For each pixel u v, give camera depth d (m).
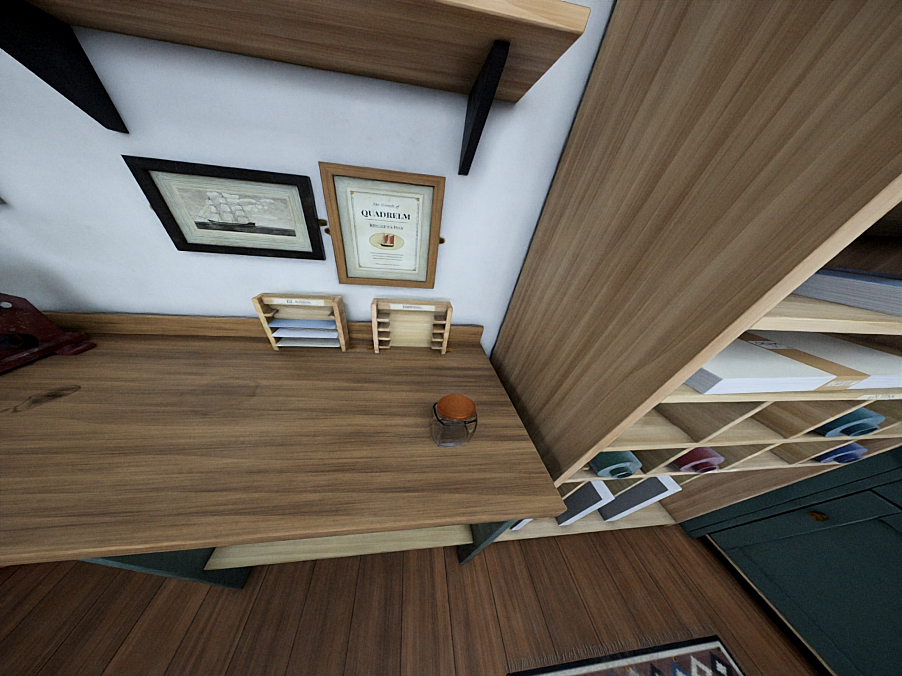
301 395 0.513
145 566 0.463
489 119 0.466
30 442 0.371
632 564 0.896
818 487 0.690
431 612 0.743
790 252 0.196
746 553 0.835
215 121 0.433
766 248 0.209
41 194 0.477
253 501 0.327
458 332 0.772
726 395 0.319
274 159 0.475
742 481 0.791
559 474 0.475
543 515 0.362
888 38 0.158
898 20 0.155
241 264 0.601
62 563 0.766
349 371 0.602
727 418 0.385
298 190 0.497
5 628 0.648
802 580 0.717
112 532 0.285
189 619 0.689
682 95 0.279
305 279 0.642
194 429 0.417
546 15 0.266
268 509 0.320
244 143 0.456
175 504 0.316
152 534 0.286
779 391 0.338
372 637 0.689
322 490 0.347
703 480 0.894
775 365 0.342
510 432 0.474
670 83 0.292
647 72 0.322
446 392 0.563
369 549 0.661
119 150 0.446
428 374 0.620
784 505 0.751
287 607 0.726
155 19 0.324
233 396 0.493
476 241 0.618
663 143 0.298
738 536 0.851
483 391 0.579
